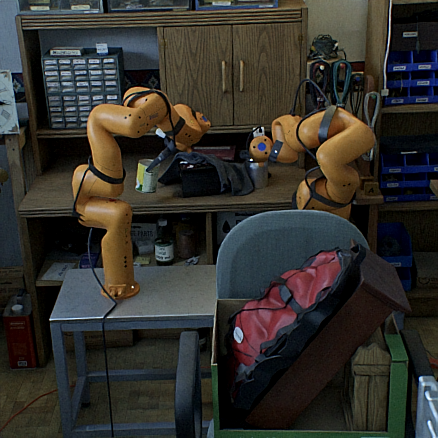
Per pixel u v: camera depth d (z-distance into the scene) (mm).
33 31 3172
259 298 1959
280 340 1814
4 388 3073
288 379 1895
